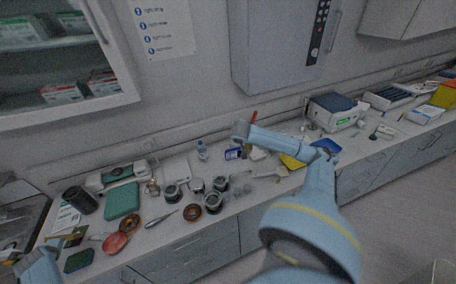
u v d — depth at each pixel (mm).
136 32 840
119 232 864
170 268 1103
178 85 1062
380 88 1863
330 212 365
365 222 1756
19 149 943
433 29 1147
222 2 902
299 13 812
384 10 1142
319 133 1418
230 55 1053
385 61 1668
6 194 1042
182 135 1222
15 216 1069
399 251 1567
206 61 1042
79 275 801
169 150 1290
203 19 913
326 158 680
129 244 880
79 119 964
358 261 338
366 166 1390
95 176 1058
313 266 336
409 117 1473
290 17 807
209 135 1354
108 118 1017
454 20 1173
